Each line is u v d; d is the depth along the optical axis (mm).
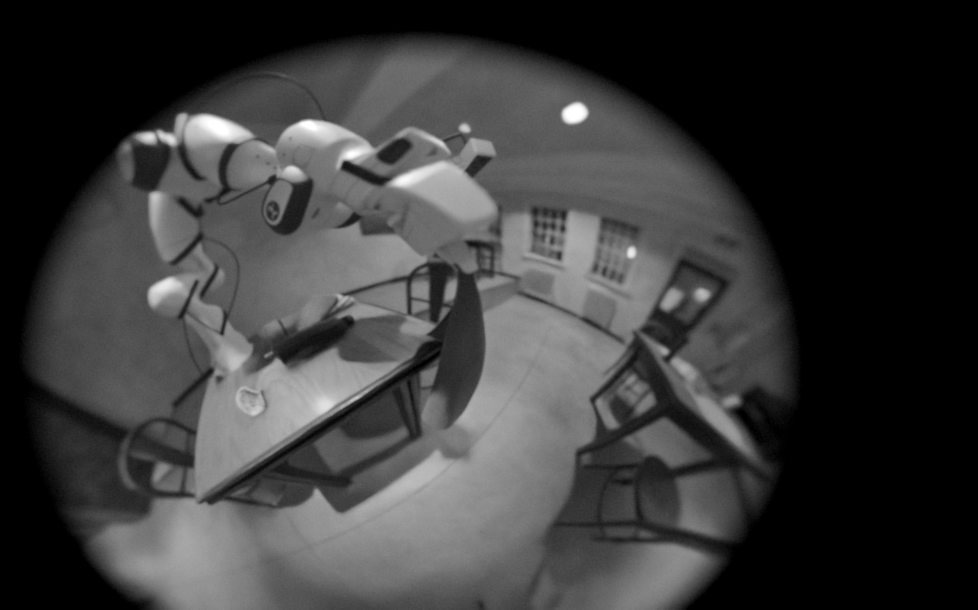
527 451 695
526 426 819
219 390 265
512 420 871
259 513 383
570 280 1650
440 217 64
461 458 749
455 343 230
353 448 840
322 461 766
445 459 757
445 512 518
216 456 126
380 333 356
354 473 718
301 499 548
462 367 252
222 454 133
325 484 474
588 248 958
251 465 133
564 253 1415
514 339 1496
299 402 227
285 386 257
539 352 1316
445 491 614
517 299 2455
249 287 992
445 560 276
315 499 565
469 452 769
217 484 86
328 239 1232
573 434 674
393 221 110
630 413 557
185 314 136
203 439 144
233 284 830
